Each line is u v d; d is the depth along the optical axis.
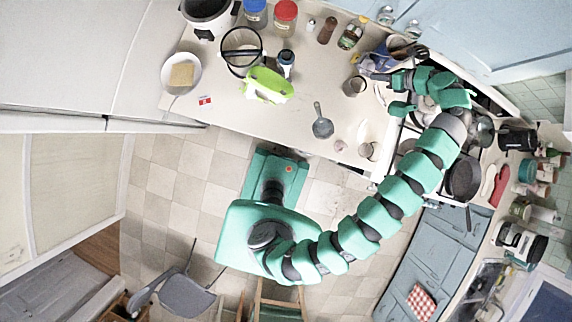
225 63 0.809
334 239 0.460
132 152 1.697
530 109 0.684
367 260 1.889
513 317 0.811
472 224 1.150
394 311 1.546
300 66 0.823
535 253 0.628
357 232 0.413
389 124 0.887
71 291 1.277
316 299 1.905
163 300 1.339
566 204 0.706
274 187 1.304
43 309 0.906
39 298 0.962
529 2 0.129
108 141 1.341
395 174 0.434
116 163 1.504
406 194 0.385
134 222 1.757
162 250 1.792
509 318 0.824
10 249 0.520
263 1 0.635
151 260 1.798
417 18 0.283
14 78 0.203
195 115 0.821
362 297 1.932
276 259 0.489
